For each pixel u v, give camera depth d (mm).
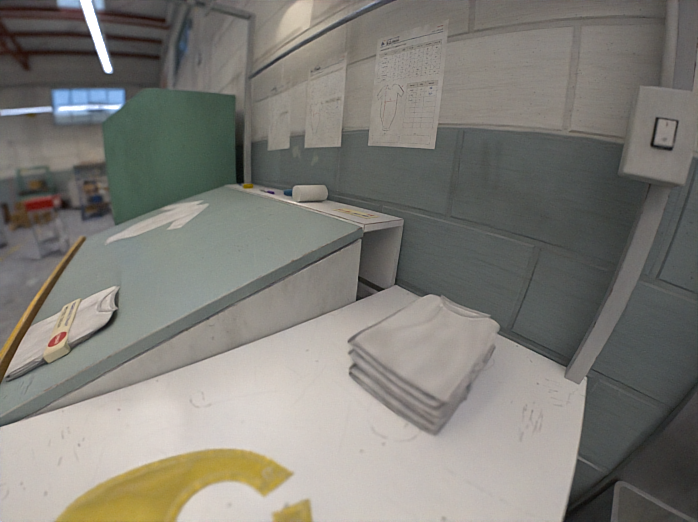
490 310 498
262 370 354
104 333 297
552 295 396
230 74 1337
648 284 271
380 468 231
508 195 425
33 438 169
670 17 131
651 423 266
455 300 561
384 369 297
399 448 254
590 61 260
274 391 320
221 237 561
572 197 341
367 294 681
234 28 1200
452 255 545
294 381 341
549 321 406
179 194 1133
